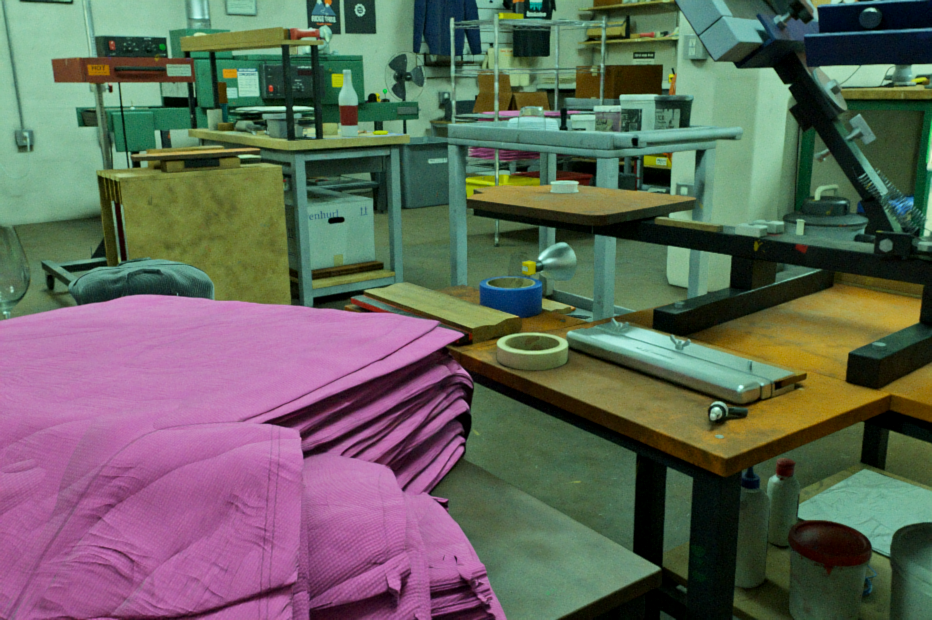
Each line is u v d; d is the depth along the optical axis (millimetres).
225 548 602
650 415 1019
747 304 1426
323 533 663
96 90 4185
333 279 4021
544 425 2603
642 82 5830
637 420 1005
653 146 2531
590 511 2089
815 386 1108
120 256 3589
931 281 1218
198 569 592
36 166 6337
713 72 3904
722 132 2538
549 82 8728
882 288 1572
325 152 3829
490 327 1312
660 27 8475
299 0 7233
